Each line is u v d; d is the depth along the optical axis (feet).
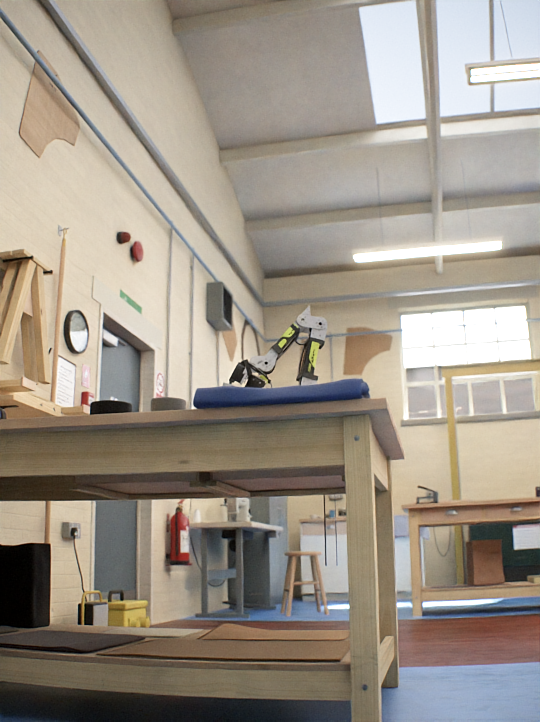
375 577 5.795
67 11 14.427
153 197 18.970
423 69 21.713
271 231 28.788
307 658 5.881
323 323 8.643
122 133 17.126
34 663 6.251
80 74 14.971
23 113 12.534
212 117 24.757
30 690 7.735
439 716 6.357
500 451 27.504
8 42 12.099
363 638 5.682
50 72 13.130
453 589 17.598
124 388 17.113
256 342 29.347
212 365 23.175
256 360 8.393
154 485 8.388
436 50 16.493
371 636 5.673
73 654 6.244
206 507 21.435
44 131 13.275
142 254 17.356
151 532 17.039
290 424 6.321
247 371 8.334
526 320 27.944
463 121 24.148
